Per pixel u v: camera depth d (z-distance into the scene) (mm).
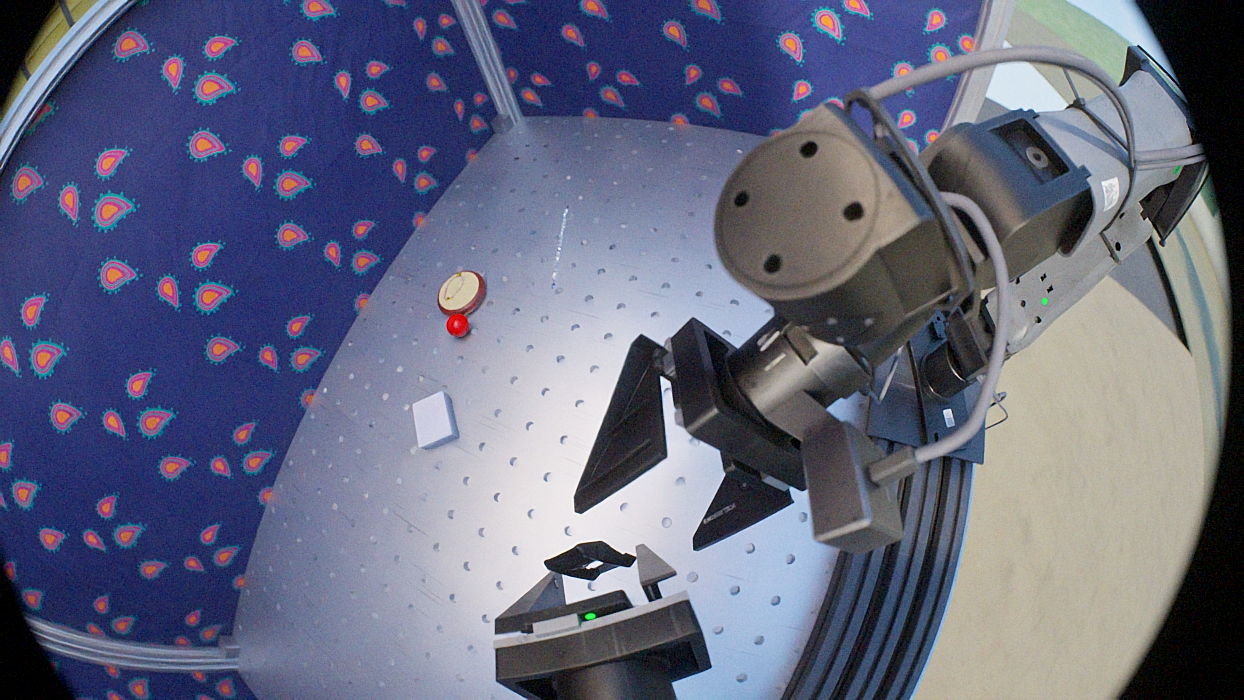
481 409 501
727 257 115
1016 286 193
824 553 336
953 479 296
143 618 178
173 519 298
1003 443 862
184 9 143
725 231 117
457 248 660
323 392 575
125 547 194
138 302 245
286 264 470
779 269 109
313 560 428
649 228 594
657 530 391
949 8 248
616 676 122
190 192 285
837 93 504
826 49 443
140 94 153
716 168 637
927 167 115
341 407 549
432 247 677
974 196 93
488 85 744
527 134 804
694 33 525
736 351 192
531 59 688
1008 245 85
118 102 126
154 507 266
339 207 534
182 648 231
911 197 70
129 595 169
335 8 357
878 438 346
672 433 440
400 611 382
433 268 649
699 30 516
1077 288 128
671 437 438
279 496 490
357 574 412
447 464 472
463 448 479
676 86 643
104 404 198
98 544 143
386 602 389
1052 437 771
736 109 636
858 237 81
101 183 148
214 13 190
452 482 459
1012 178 76
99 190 148
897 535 100
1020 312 190
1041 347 943
